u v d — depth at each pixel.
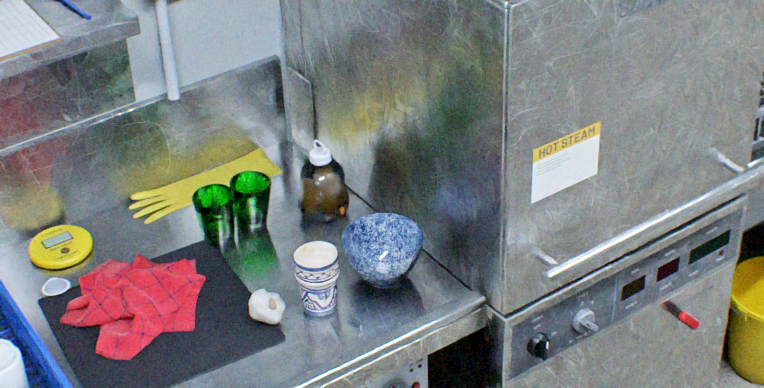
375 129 2.346
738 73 2.264
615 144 2.142
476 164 2.083
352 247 2.282
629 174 2.205
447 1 1.987
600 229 2.229
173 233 2.426
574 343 2.331
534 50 1.917
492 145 2.021
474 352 2.311
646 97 2.134
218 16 2.477
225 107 2.562
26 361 2.117
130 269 2.321
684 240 2.393
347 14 2.284
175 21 2.424
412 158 2.263
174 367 2.098
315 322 2.190
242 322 2.191
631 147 2.173
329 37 2.376
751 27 2.224
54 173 2.393
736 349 3.285
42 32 2.047
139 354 2.129
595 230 2.221
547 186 2.084
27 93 2.303
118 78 2.405
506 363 2.233
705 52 2.176
